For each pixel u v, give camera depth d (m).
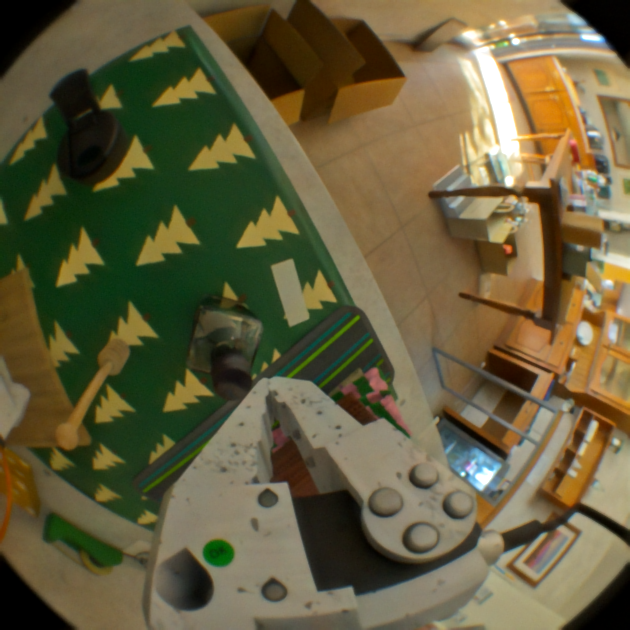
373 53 0.592
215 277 0.172
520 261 2.010
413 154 1.064
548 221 0.662
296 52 0.403
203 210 0.153
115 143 0.089
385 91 0.660
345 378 0.252
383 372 0.277
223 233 0.165
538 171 1.996
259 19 0.309
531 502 1.048
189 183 0.143
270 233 0.181
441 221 1.274
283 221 0.182
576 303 1.628
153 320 0.158
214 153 0.143
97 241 0.121
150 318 0.156
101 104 0.081
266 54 0.460
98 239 0.121
